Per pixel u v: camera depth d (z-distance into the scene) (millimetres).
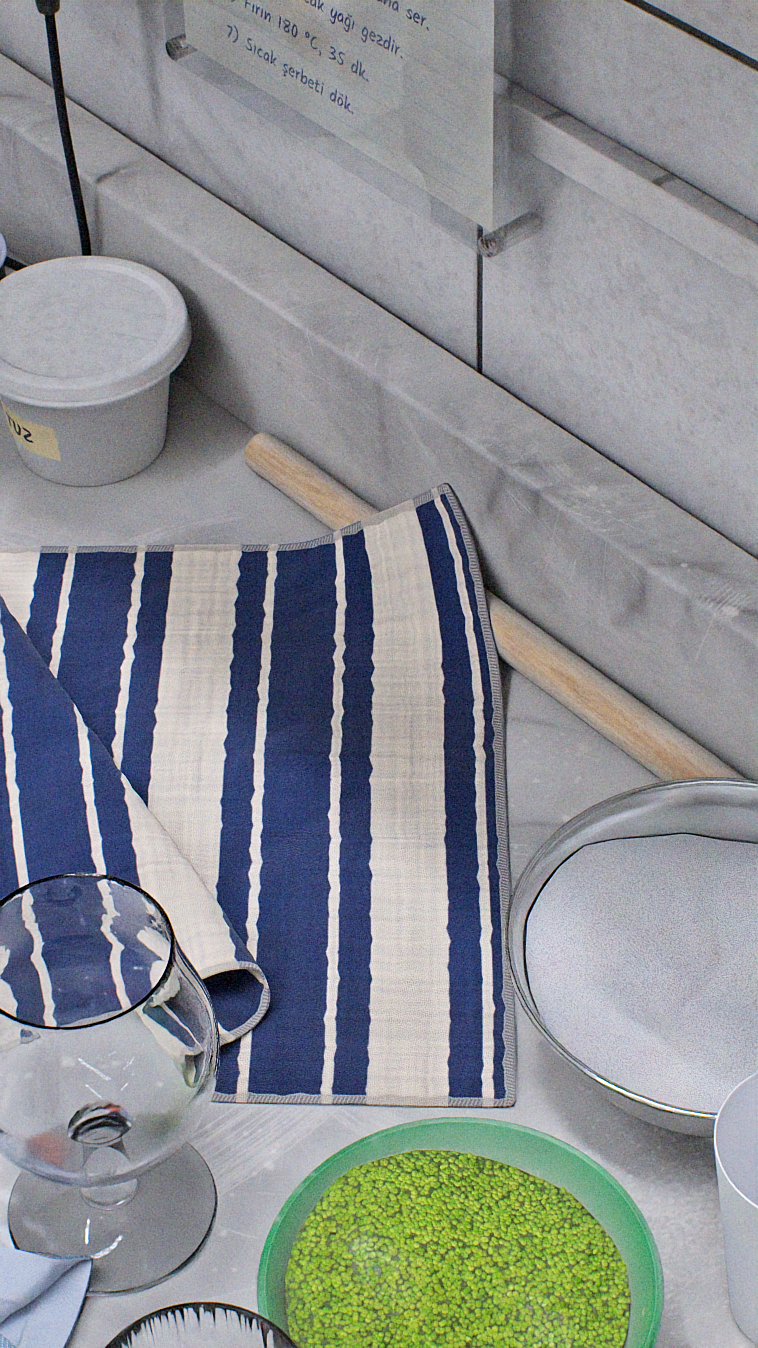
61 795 1172
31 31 1433
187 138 1362
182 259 1337
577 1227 981
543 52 1109
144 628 1263
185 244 1330
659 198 1077
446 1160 996
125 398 1286
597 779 1189
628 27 1061
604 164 1093
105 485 1339
